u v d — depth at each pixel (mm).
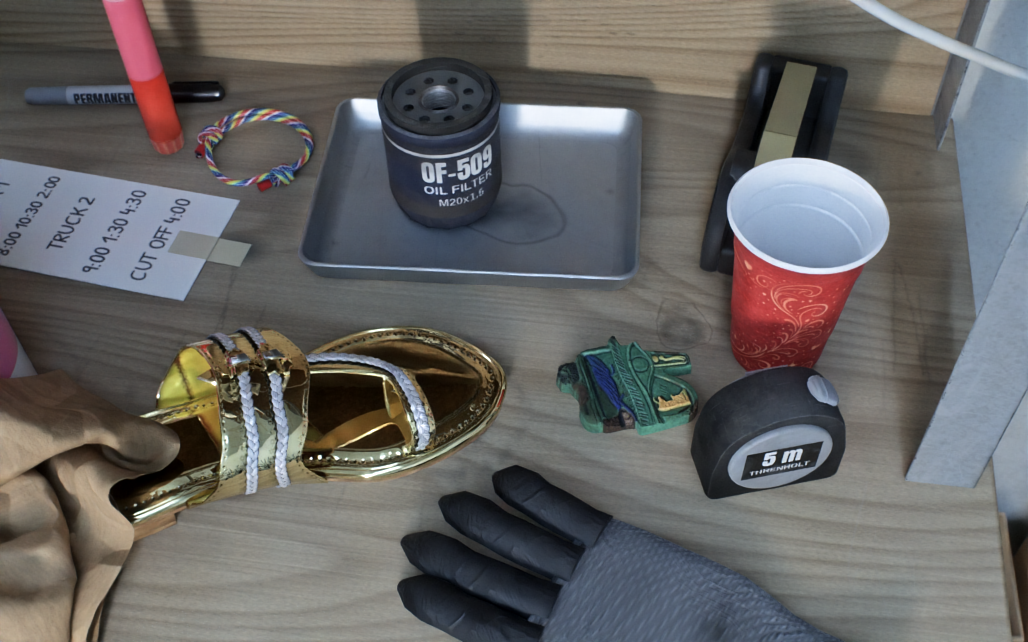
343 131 777
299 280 712
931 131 785
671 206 745
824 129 740
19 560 554
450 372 652
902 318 686
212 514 613
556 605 565
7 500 569
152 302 703
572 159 769
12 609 527
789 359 638
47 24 844
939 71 765
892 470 622
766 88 750
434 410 637
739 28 762
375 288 707
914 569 586
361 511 613
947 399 559
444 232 730
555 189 752
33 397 588
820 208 627
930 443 589
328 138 758
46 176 769
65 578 554
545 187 753
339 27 809
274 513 613
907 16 736
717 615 560
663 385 651
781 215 634
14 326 694
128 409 655
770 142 675
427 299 701
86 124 804
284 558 596
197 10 815
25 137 797
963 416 568
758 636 556
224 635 571
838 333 680
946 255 716
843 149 775
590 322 688
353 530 606
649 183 758
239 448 576
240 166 775
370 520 609
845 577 584
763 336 626
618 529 593
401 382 618
